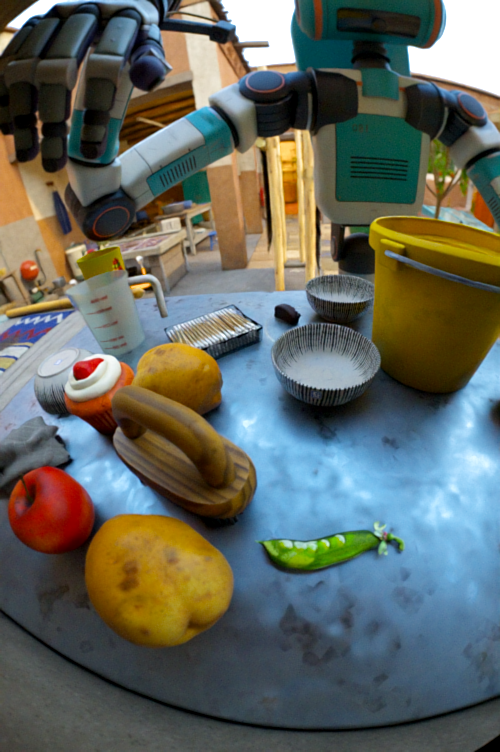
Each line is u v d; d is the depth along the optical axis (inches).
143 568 3.65
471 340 6.91
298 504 6.82
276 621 4.50
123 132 156.31
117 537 4.18
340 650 3.71
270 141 49.30
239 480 5.76
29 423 8.91
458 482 6.19
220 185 100.28
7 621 4.02
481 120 9.45
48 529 4.94
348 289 15.37
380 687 2.76
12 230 110.68
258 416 9.60
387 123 11.95
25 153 3.37
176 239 111.26
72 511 5.58
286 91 11.33
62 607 4.70
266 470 7.83
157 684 3.36
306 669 3.50
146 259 173.73
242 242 117.34
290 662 3.69
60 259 150.49
